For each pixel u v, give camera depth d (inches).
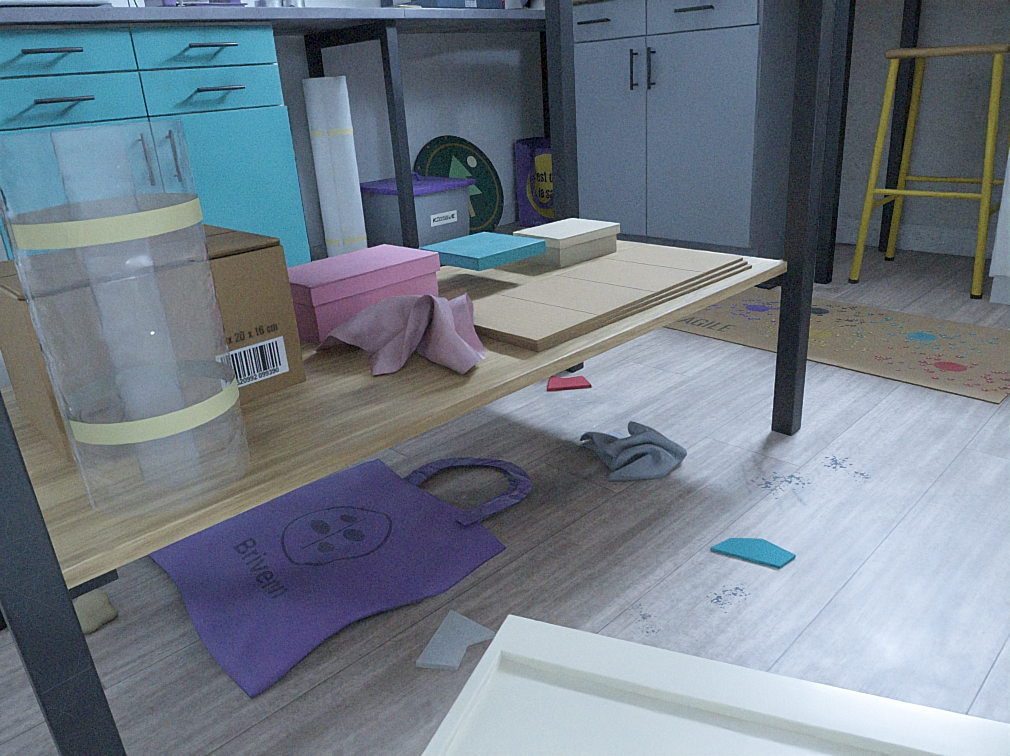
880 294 82.90
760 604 36.61
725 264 46.54
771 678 20.47
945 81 92.14
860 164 102.59
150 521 23.55
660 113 96.88
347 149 96.10
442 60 120.83
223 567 41.23
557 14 56.30
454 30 114.78
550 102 59.37
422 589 38.93
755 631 34.88
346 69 109.41
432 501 46.08
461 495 48.27
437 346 33.69
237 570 40.77
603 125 103.92
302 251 87.99
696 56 90.87
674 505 45.53
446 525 44.35
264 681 33.48
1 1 68.95
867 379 61.27
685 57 91.95
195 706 32.72
